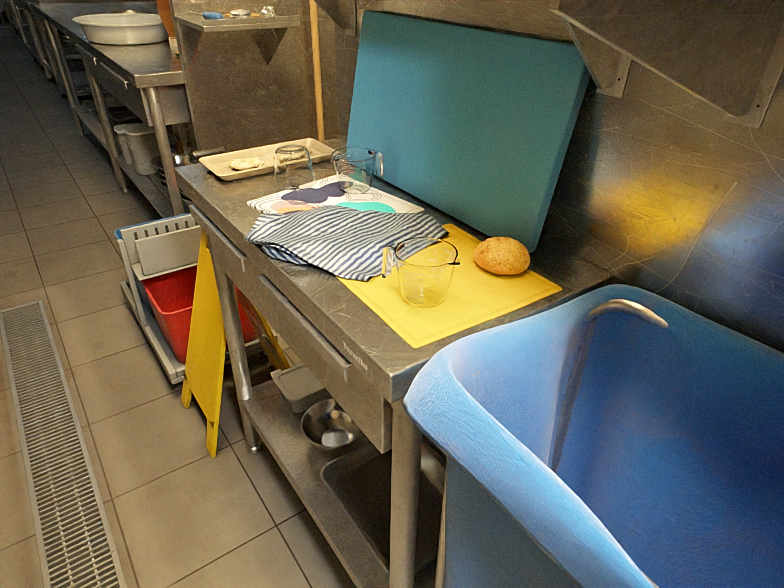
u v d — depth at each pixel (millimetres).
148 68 1860
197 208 1013
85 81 4270
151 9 3342
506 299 680
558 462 821
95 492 1381
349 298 679
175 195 2020
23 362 1799
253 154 1105
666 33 417
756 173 563
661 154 637
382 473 1189
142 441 1521
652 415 677
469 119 819
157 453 1485
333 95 2143
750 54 501
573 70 670
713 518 670
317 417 1289
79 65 4581
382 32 956
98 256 2402
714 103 505
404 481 698
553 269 746
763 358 574
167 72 1814
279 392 1400
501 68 758
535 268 748
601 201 721
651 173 654
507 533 550
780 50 514
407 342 605
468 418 470
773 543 634
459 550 637
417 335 614
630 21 387
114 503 1355
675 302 679
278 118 2056
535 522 429
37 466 1450
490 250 723
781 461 587
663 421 667
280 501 1361
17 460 1466
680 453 665
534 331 608
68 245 2484
